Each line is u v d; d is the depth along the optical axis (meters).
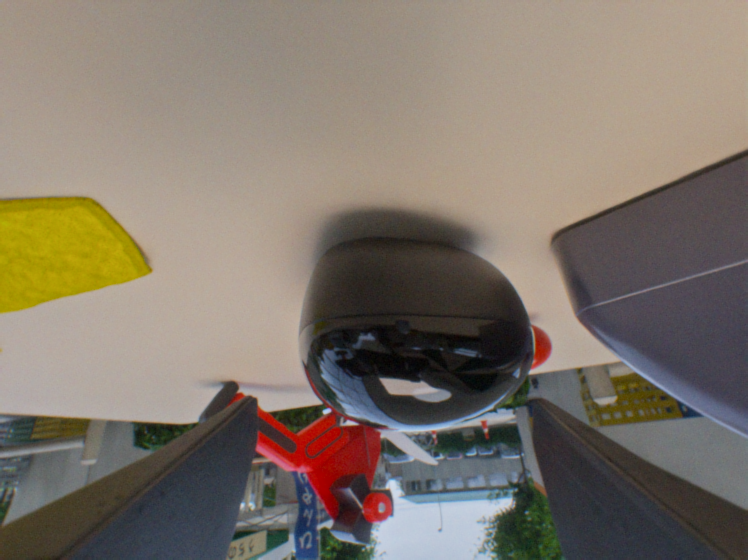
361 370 0.121
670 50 0.103
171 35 0.088
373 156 0.129
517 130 0.124
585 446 0.062
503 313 0.141
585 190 0.158
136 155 0.119
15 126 0.106
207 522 0.064
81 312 0.224
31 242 0.150
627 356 0.154
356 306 0.126
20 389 0.381
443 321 0.126
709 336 0.135
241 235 0.165
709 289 0.138
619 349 0.156
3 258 0.158
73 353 0.292
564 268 0.180
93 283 0.172
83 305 0.216
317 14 0.086
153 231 0.157
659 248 0.152
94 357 0.306
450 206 0.160
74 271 0.166
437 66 0.101
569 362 0.517
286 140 0.119
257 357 0.350
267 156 0.125
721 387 0.130
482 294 0.140
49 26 0.084
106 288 0.199
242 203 0.145
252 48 0.092
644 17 0.094
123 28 0.085
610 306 0.159
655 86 0.113
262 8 0.084
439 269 0.140
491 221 0.173
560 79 0.108
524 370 0.142
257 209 0.150
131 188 0.133
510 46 0.098
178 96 0.102
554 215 0.173
